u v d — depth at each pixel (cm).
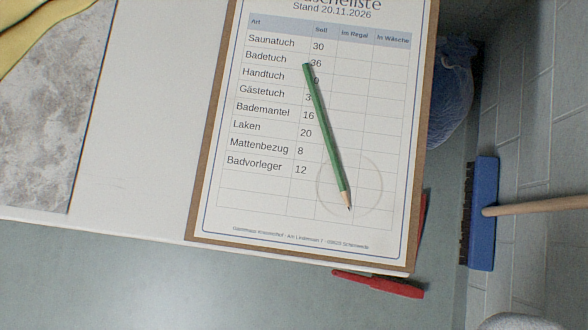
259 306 123.1
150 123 41.8
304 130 41.1
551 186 79.9
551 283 75.7
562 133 78.7
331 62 42.3
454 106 102.8
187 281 124.5
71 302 123.8
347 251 39.1
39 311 123.5
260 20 43.2
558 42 84.5
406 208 39.7
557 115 81.2
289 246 39.2
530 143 90.1
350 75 42.1
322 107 41.5
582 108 73.9
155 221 40.1
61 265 125.7
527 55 97.1
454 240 125.8
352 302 123.0
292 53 42.5
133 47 43.3
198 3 44.0
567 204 66.9
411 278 124.0
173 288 124.2
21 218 40.3
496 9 108.9
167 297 123.8
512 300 89.0
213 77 42.6
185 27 43.6
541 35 91.8
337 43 42.7
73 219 40.3
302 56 42.5
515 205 83.8
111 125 41.8
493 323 38.9
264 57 42.5
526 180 89.7
